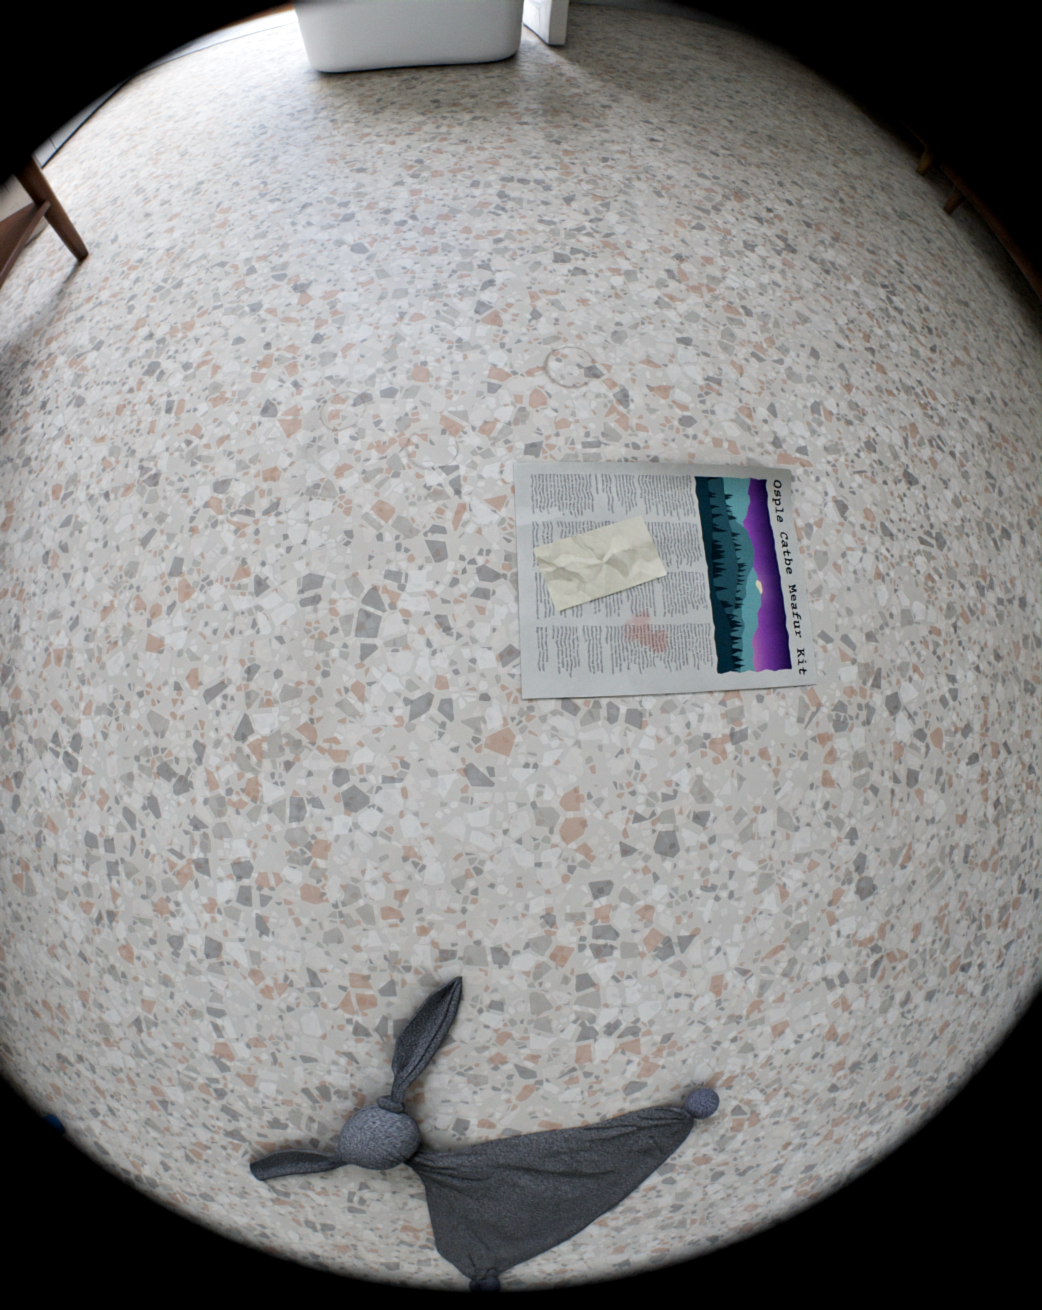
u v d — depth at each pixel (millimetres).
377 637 504
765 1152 380
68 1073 391
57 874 450
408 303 586
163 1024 419
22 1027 400
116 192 689
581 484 534
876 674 496
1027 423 578
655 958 442
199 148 706
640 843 466
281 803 473
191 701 491
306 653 501
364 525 526
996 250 698
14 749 477
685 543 522
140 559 522
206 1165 375
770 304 596
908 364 586
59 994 417
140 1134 378
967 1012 402
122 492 539
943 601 512
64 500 539
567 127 688
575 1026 429
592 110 708
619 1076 415
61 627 506
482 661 500
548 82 738
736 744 483
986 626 506
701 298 593
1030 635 504
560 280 595
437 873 461
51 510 537
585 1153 386
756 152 695
